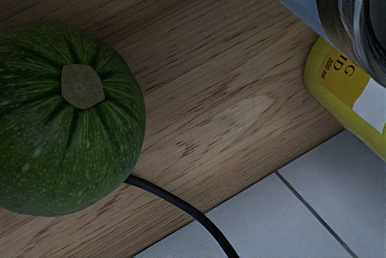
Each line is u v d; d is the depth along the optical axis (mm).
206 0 365
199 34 376
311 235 427
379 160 456
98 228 425
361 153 464
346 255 409
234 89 413
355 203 435
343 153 469
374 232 416
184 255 442
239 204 460
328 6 203
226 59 396
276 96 434
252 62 407
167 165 422
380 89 369
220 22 378
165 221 451
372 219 423
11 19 317
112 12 341
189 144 421
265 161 466
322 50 408
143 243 453
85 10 333
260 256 425
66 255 425
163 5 354
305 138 472
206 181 448
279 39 407
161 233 456
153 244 459
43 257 416
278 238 432
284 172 470
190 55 381
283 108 444
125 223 434
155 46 366
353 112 387
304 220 436
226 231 447
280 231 435
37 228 400
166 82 384
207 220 418
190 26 370
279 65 420
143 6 348
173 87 389
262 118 440
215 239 411
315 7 212
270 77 422
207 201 460
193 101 402
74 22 334
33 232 400
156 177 424
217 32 381
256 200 459
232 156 447
